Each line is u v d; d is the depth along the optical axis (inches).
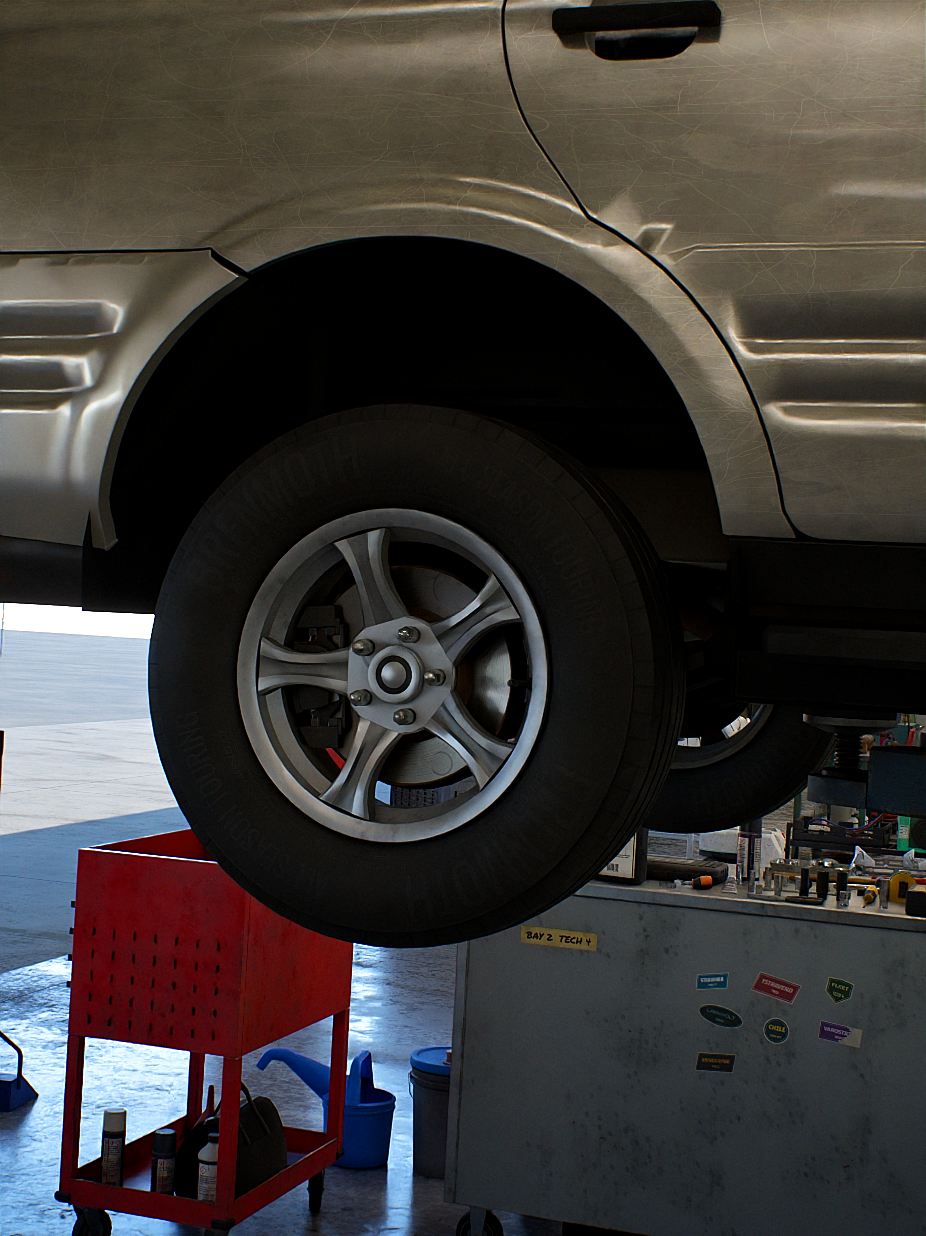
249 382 114.54
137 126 103.21
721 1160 202.54
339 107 99.15
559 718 95.20
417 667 99.16
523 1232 224.88
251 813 100.38
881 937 197.47
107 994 205.55
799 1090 199.95
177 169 102.22
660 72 93.55
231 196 101.11
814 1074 199.47
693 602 113.95
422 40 97.99
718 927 203.13
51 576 111.93
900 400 89.27
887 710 97.12
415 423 97.97
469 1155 211.89
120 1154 209.43
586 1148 207.46
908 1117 196.21
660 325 92.38
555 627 95.44
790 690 98.56
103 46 104.57
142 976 204.19
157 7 104.26
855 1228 197.77
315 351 112.09
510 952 210.78
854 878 217.38
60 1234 215.37
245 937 200.88
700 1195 203.21
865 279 89.50
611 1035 206.78
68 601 114.32
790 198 91.14
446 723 98.90
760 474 91.39
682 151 92.87
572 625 94.74
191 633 101.64
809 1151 199.49
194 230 101.88
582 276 93.63
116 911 205.40
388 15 98.88
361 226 97.53
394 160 97.91
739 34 92.46
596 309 109.17
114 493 106.63
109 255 103.48
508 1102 210.51
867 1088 197.64
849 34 90.68
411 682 99.21
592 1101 207.34
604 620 94.18
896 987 196.87
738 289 91.51
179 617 101.98
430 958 398.90
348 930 98.98
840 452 90.22
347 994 228.21
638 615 94.29
